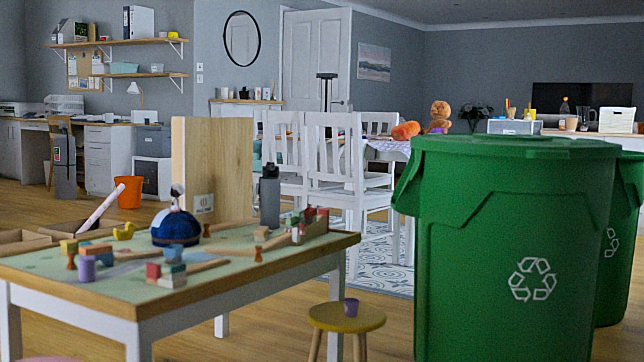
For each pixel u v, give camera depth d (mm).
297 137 3753
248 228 2216
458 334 1922
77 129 6580
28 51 7469
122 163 5940
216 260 1704
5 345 1691
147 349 1395
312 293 3088
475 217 1839
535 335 1841
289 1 7175
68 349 2307
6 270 1580
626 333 2622
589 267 1883
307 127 3437
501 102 9920
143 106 6410
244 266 1694
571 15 8910
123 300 1338
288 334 2525
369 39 8885
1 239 3096
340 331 1845
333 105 6800
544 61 9491
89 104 6904
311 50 6906
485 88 10043
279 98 7153
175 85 6122
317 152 3700
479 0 7929
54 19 7121
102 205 3557
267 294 1791
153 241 1915
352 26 8445
